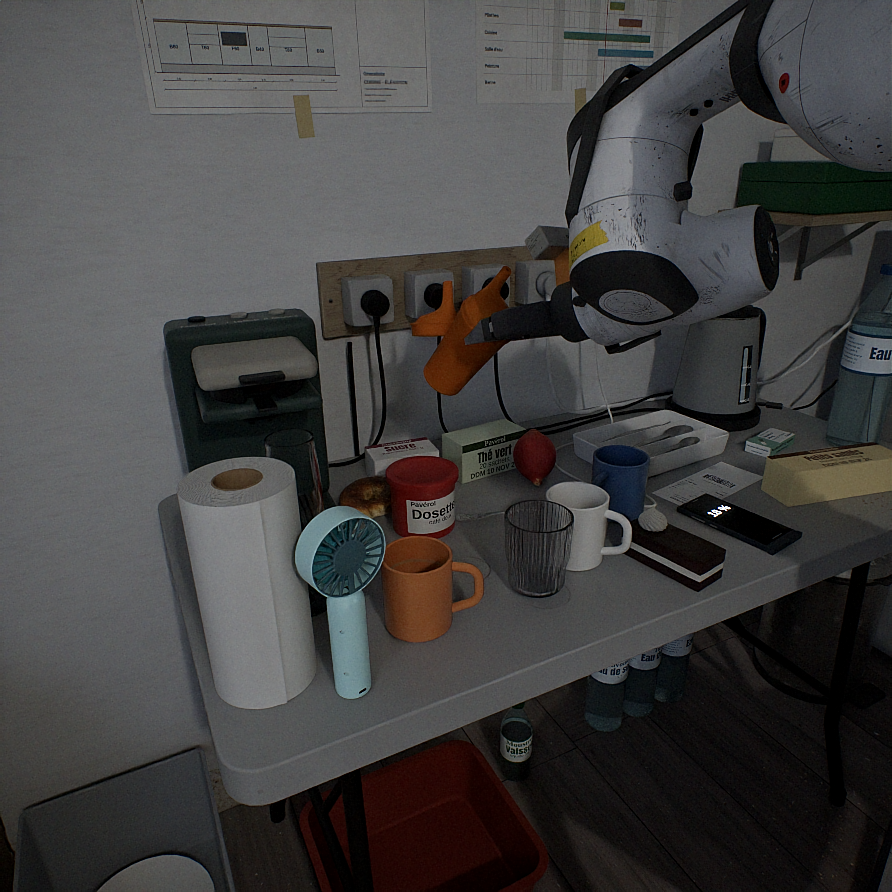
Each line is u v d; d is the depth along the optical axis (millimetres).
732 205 1431
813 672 1588
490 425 1160
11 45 822
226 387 762
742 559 890
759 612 1940
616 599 815
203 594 621
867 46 317
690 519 989
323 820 1054
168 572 1151
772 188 1334
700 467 1152
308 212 1047
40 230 900
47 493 1020
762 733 1537
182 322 876
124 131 904
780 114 422
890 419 1593
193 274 1004
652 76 504
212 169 967
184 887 1203
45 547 1046
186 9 886
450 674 702
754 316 1248
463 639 752
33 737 1146
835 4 333
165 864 1236
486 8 1058
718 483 1095
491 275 1159
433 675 701
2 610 1050
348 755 636
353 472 1155
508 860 1254
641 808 1366
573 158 565
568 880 1233
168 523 1003
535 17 1098
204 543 590
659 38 1213
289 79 969
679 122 524
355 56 998
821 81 341
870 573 1473
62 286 934
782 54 367
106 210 926
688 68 469
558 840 1305
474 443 1092
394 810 1334
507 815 1238
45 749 1163
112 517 1076
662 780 1426
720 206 1417
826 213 1266
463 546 931
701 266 533
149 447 1063
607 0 1143
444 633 755
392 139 1065
